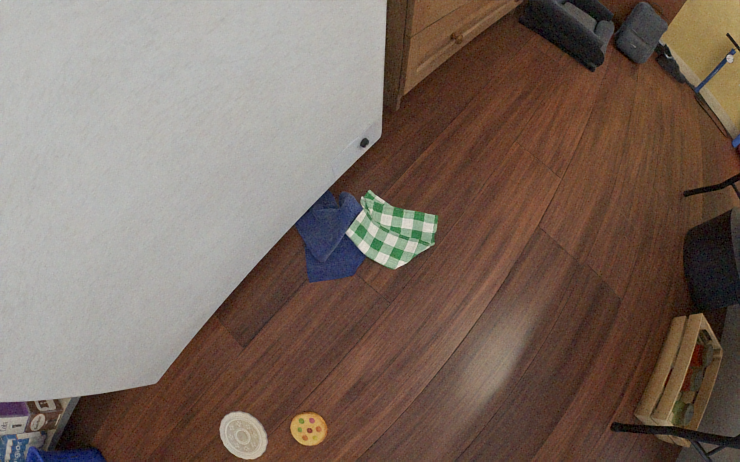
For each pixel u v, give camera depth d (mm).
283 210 590
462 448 543
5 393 132
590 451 502
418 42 599
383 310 654
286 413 577
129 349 391
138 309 368
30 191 138
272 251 701
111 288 294
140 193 268
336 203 730
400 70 673
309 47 339
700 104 969
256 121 361
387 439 558
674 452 430
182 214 350
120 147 212
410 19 516
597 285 655
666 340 571
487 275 675
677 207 729
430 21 567
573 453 508
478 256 690
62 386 253
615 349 593
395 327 642
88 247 232
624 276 659
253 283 676
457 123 817
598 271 668
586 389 566
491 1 743
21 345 164
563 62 941
